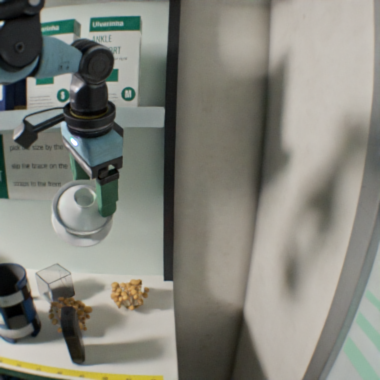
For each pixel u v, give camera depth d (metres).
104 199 0.390
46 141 0.733
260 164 0.824
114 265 0.857
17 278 0.593
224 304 0.953
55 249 0.827
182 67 0.733
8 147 0.725
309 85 0.525
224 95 0.762
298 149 0.585
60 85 0.498
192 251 0.884
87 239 0.447
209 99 0.762
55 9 0.637
